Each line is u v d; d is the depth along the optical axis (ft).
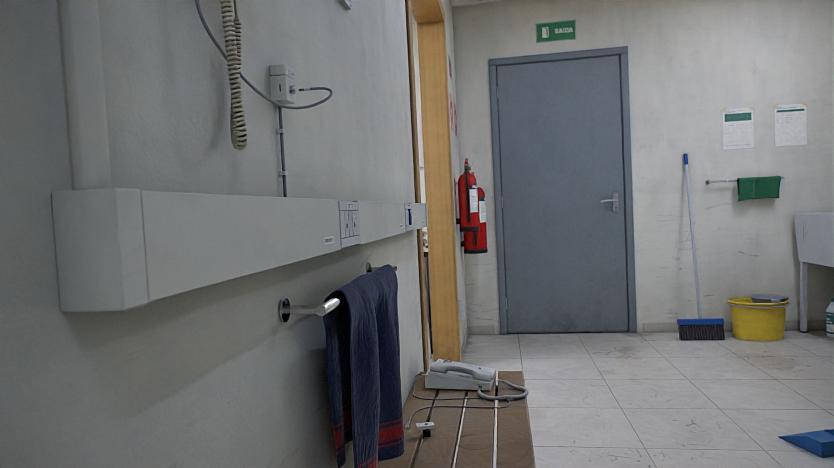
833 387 9.193
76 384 1.306
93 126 1.252
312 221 2.518
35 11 1.235
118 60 1.500
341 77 3.663
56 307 1.257
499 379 5.862
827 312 12.404
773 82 12.907
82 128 1.241
